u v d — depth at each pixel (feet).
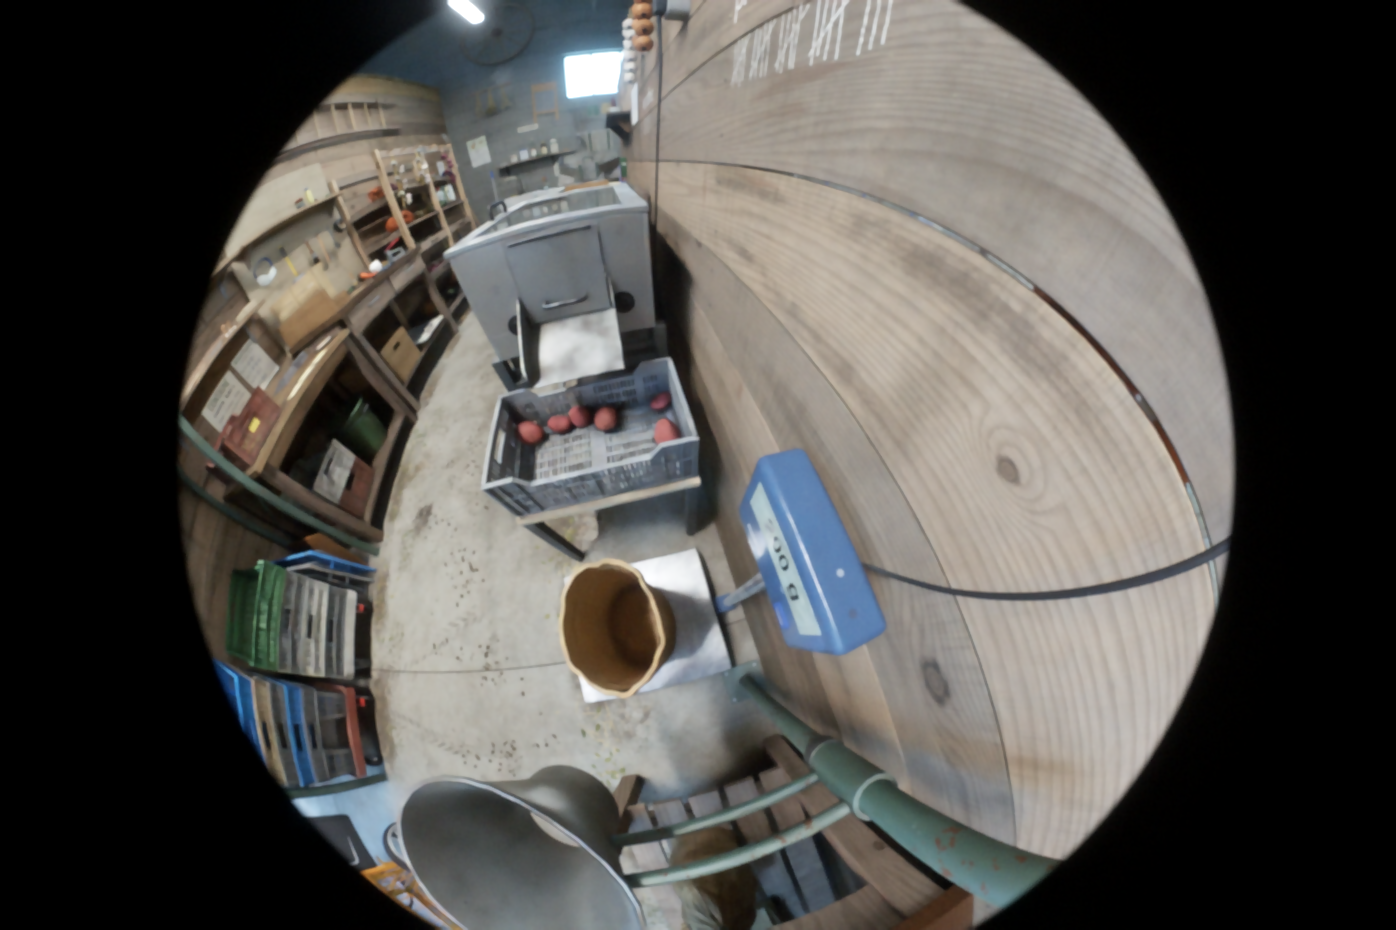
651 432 2.593
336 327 2.264
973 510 0.476
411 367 4.401
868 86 0.269
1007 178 0.181
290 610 1.130
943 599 0.575
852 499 0.932
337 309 2.090
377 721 1.594
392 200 2.675
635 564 3.153
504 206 1.822
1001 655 0.382
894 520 0.743
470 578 3.044
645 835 0.579
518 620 2.868
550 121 6.310
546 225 1.307
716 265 1.597
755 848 0.436
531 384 1.813
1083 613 0.214
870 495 0.835
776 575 1.021
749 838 1.322
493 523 3.500
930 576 0.621
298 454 2.207
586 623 2.058
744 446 1.946
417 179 4.127
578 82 5.201
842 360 0.814
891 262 0.513
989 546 0.438
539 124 6.238
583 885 0.408
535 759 1.994
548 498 2.034
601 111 6.673
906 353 0.573
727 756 2.252
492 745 1.969
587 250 1.539
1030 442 0.328
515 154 7.002
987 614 0.436
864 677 0.956
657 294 4.344
